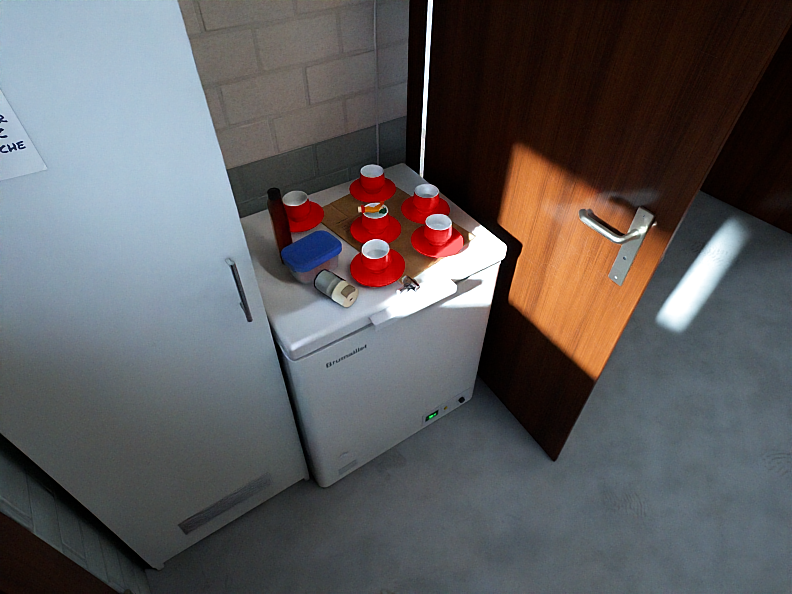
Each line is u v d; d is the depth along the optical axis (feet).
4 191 2.336
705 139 3.125
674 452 6.257
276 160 5.108
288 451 5.172
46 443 3.362
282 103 4.772
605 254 4.149
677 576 5.306
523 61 4.144
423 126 11.550
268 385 4.304
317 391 4.424
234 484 4.976
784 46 8.208
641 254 3.842
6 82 2.106
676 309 7.938
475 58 4.628
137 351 3.304
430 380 5.565
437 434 6.385
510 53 4.235
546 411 5.827
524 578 5.262
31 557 3.055
